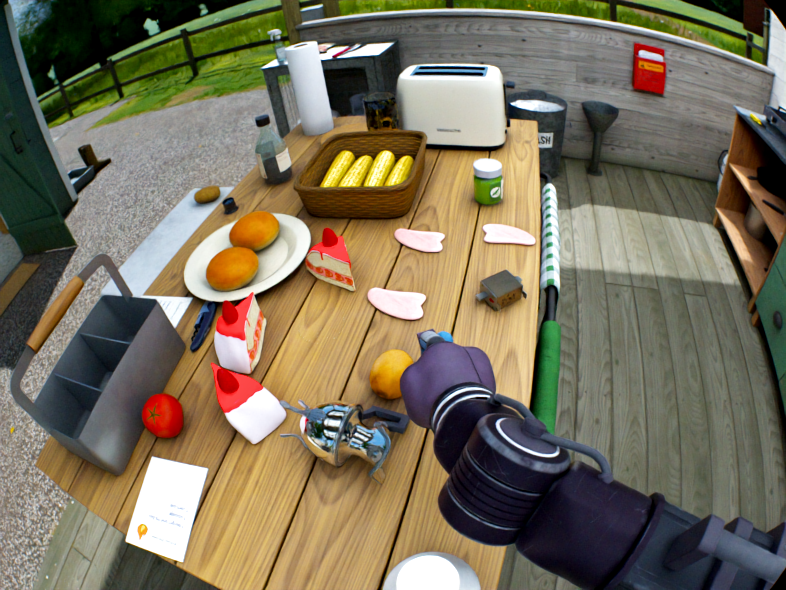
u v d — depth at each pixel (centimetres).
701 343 148.7
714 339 148.4
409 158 94.5
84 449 44.9
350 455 51.4
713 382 134.5
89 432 45.4
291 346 65.3
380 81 225.7
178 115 482.5
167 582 109.3
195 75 684.9
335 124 126.5
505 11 210.5
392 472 49.1
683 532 17.4
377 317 67.3
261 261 80.7
